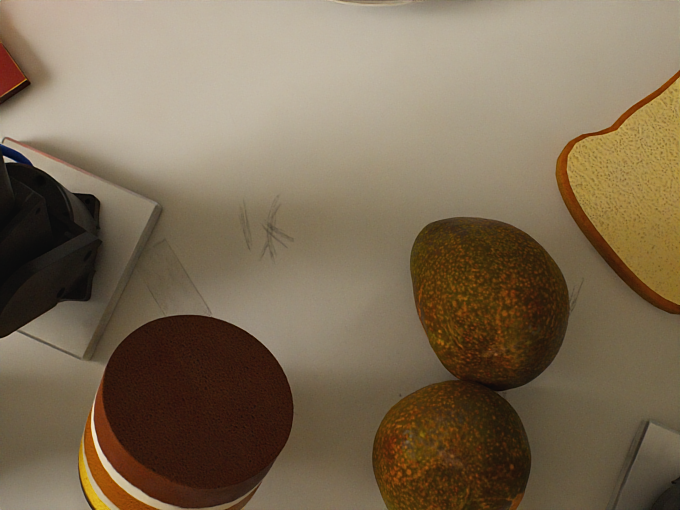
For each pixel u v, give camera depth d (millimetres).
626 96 565
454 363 487
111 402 441
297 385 542
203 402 456
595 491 535
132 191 555
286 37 568
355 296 548
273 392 472
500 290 469
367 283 549
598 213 542
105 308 534
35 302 442
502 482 455
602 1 572
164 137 560
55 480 534
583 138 548
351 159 559
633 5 572
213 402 458
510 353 472
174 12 569
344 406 540
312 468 536
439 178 557
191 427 448
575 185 544
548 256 493
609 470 537
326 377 542
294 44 567
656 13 571
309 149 559
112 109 562
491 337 470
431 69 566
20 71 556
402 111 563
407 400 477
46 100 562
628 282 545
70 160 558
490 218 555
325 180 557
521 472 463
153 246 551
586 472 536
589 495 535
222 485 437
